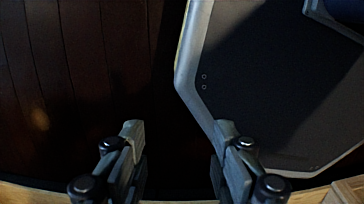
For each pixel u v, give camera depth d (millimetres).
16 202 665
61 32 487
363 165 686
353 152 649
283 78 265
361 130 302
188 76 269
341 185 545
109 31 487
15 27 475
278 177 70
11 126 629
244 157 86
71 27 481
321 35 235
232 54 254
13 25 472
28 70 534
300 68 257
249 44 247
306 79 264
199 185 711
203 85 272
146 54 512
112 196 75
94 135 626
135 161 109
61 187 712
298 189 657
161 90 554
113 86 552
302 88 270
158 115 588
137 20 475
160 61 519
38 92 565
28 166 714
